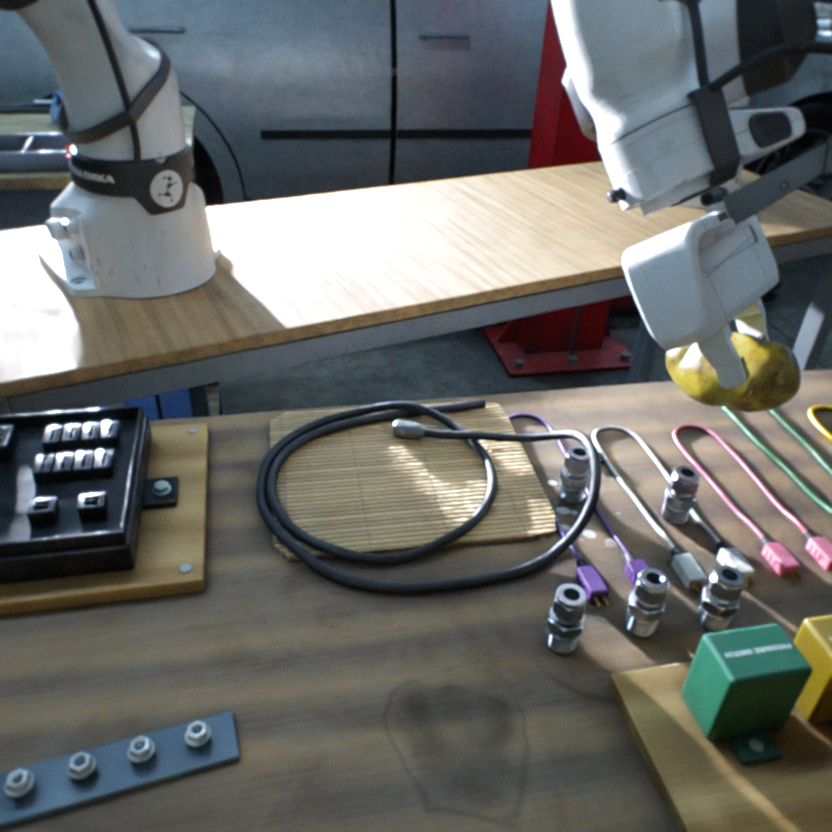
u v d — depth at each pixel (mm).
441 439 681
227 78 2608
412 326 854
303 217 1045
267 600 523
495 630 511
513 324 2636
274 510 584
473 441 668
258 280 870
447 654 493
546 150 2279
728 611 502
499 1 2706
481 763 432
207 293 836
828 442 713
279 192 2874
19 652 479
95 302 806
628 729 454
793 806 407
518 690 473
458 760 433
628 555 563
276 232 994
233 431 684
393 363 2544
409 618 516
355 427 690
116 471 574
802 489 652
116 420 628
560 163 2251
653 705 454
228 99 2638
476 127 2862
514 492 624
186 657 482
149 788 411
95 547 508
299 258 928
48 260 868
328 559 558
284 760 428
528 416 724
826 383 803
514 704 465
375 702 461
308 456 651
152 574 522
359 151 2827
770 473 669
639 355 1640
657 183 532
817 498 636
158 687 463
